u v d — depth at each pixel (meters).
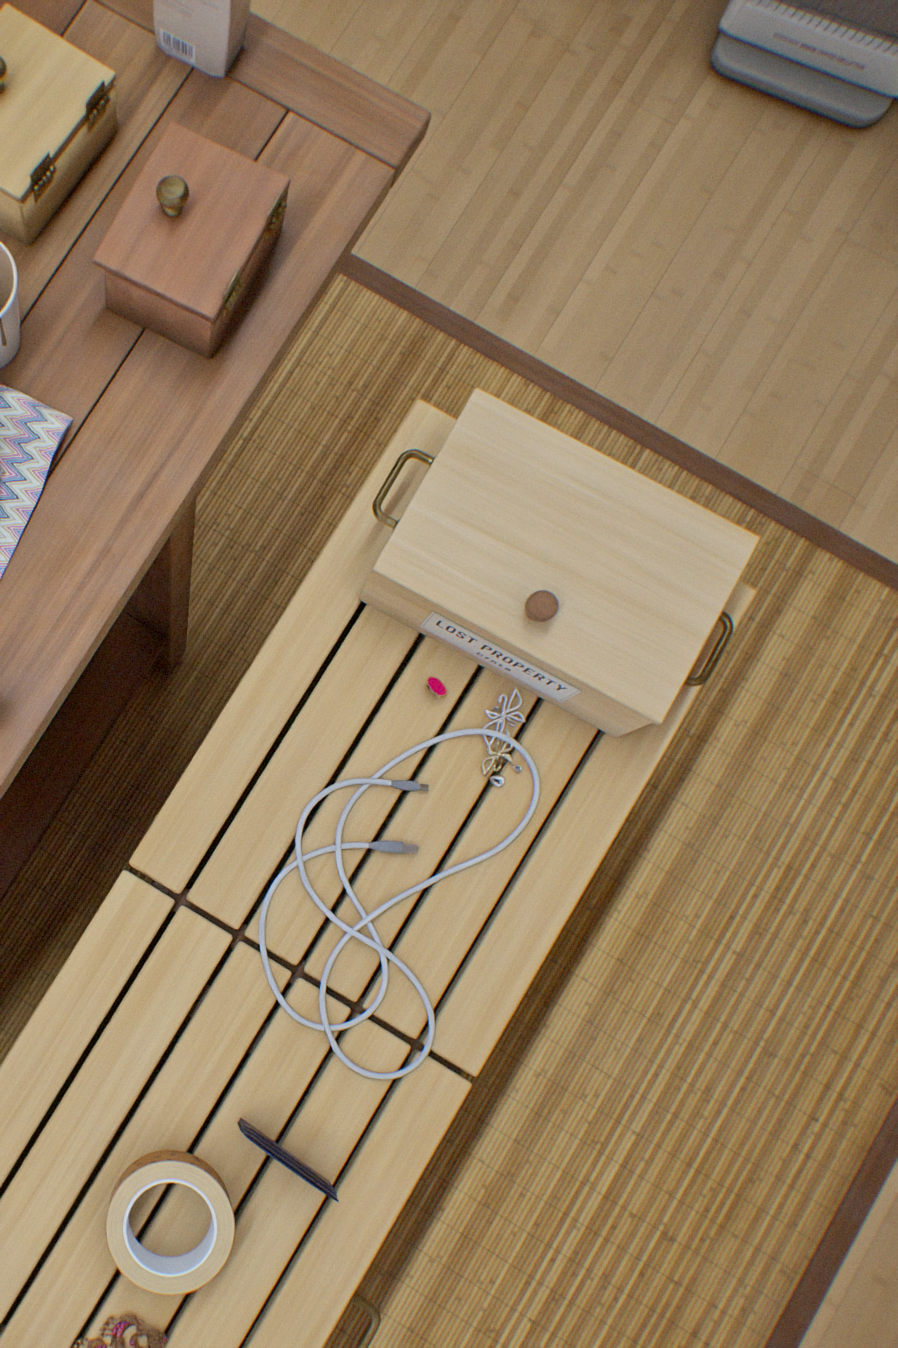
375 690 1.110
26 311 0.835
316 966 1.080
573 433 1.589
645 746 1.105
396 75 1.648
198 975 1.078
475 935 1.085
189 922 1.084
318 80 0.857
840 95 1.614
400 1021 1.075
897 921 1.517
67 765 1.333
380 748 1.103
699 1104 1.489
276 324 0.835
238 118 0.853
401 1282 1.462
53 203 0.831
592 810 1.098
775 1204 1.475
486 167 1.633
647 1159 1.482
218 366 0.831
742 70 1.621
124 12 0.862
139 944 1.081
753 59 1.620
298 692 1.109
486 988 1.078
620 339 1.605
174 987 1.077
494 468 1.027
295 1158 1.029
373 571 1.021
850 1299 1.463
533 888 1.089
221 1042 1.072
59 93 0.791
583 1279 1.464
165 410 0.827
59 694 0.804
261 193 0.784
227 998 1.076
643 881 1.522
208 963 1.080
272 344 0.833
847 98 1.614
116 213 0.844
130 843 1.523
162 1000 1.076
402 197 1.627
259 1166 1.061
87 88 0.792
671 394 1.596
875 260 1.620
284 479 1.580
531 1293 1.463
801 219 1.626
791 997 1.505
